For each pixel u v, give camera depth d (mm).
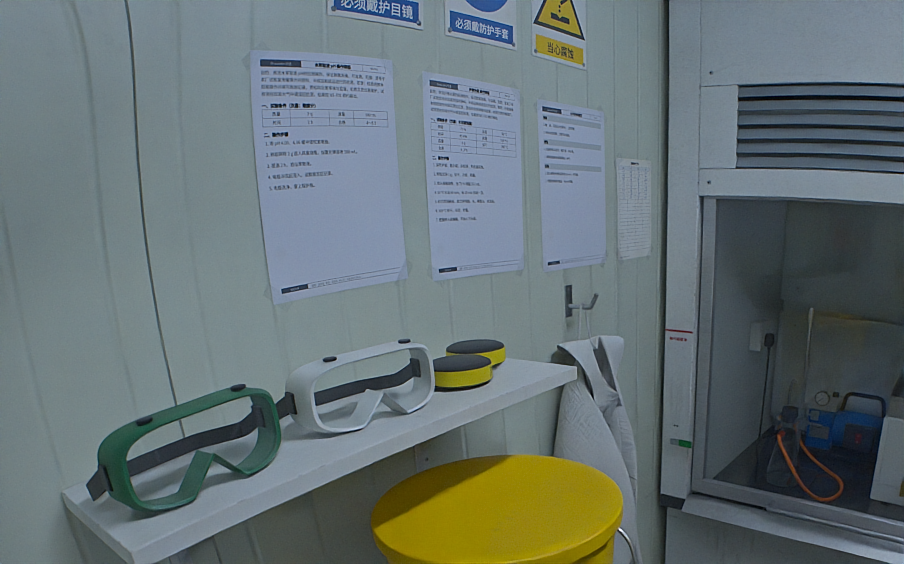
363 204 716
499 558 639
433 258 840
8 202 373
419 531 699
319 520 783
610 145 1129
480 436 1023
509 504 760
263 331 650
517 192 947
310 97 603
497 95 848
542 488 801
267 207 607
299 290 675
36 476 462
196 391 598
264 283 635
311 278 684
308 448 561
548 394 1160
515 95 879
